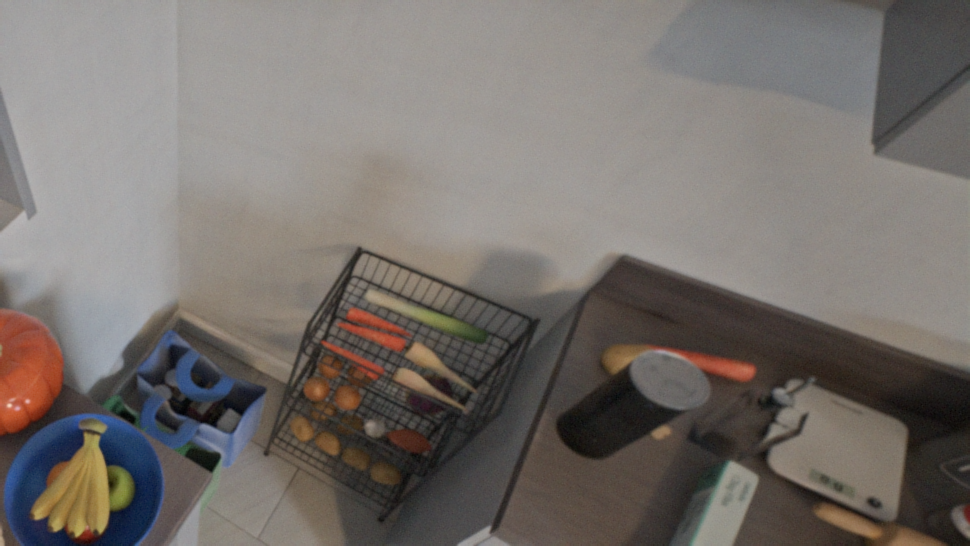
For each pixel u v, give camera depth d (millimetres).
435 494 1485
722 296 1016
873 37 711
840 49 734
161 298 1995
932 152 541
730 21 773
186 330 2259
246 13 1162
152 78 1300
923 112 528
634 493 936
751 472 896
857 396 1000
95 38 1077
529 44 922
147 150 1434
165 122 1442
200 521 1868
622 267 1081
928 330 896
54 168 1159
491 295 1320
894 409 983
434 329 1503
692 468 952
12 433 1071
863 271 889
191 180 1624
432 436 1847
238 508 1883
